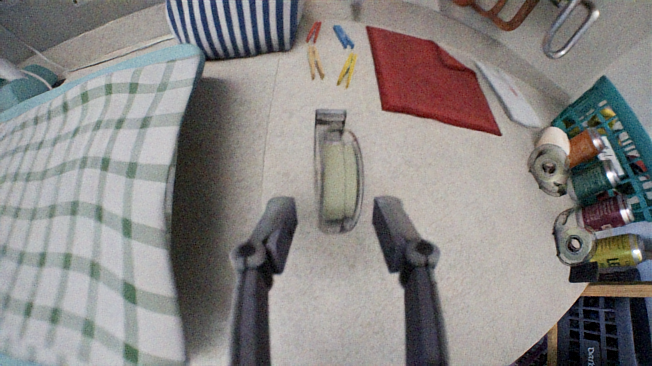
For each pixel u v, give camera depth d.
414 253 0.056
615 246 0.139
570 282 0.177
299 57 0.248
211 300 0.128
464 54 0.360
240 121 0.195
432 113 0.234
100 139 0.076
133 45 0.235
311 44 0.265
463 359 0.129
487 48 0.339
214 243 0.147
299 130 0.201
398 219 0.074
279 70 0.232
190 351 0.103
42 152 0.058
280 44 0.228
